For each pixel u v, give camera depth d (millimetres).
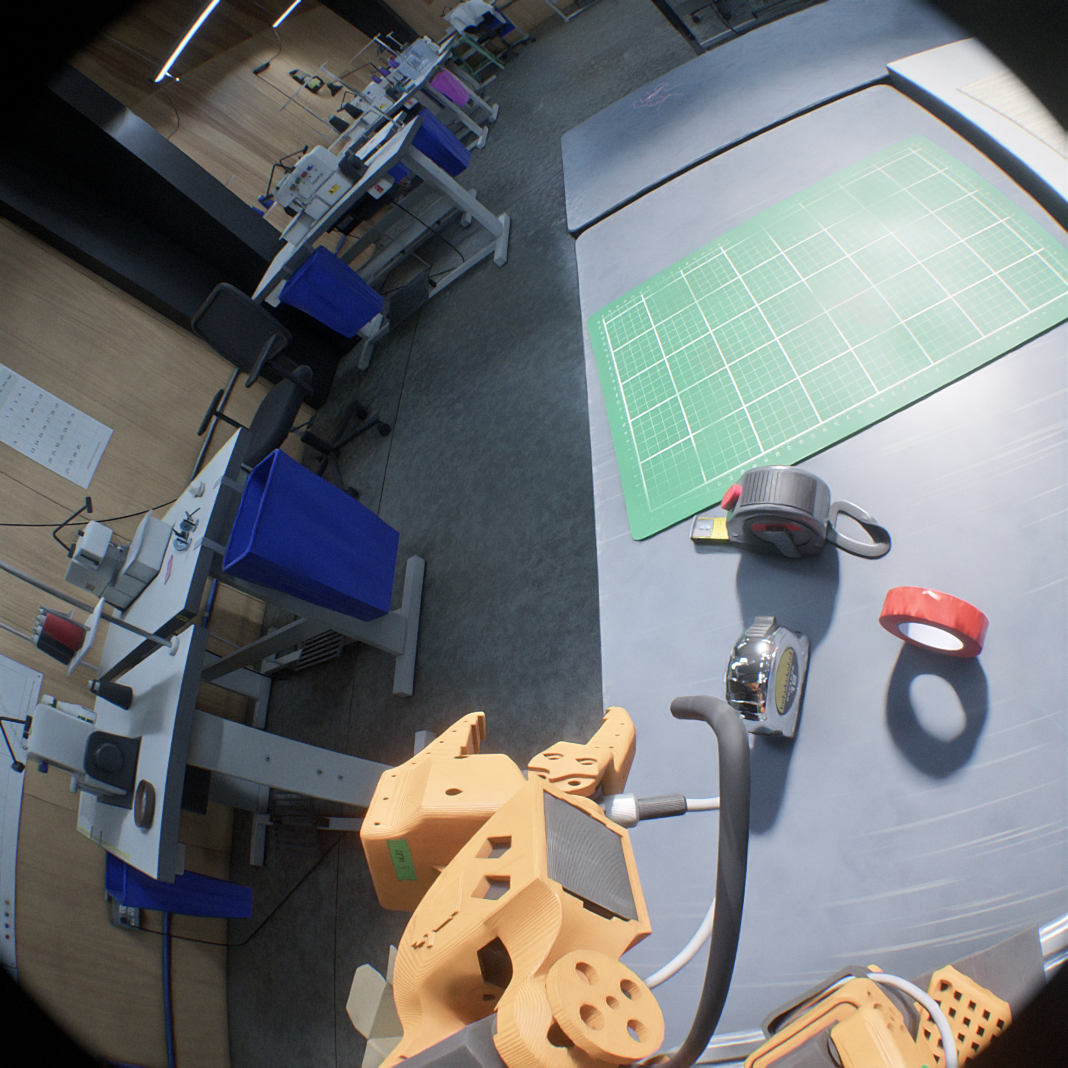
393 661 1895
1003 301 315
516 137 3531
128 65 2610
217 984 1790
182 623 1277
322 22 4953
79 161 2163
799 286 457
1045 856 190
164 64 2144
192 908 1287
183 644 1105
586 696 1359
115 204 2492
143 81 2733
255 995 1676
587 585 1496
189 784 1182
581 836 123
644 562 460
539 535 1685
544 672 1471
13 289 1923
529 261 2451
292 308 3407
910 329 368
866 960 232
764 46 679
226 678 2257
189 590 1226
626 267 639
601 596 474
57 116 1837
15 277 1933
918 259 380
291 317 3459
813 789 305
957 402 328
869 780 285
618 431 534
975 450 309
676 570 437
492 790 150
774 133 568
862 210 436
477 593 1757
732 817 56
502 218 2768
